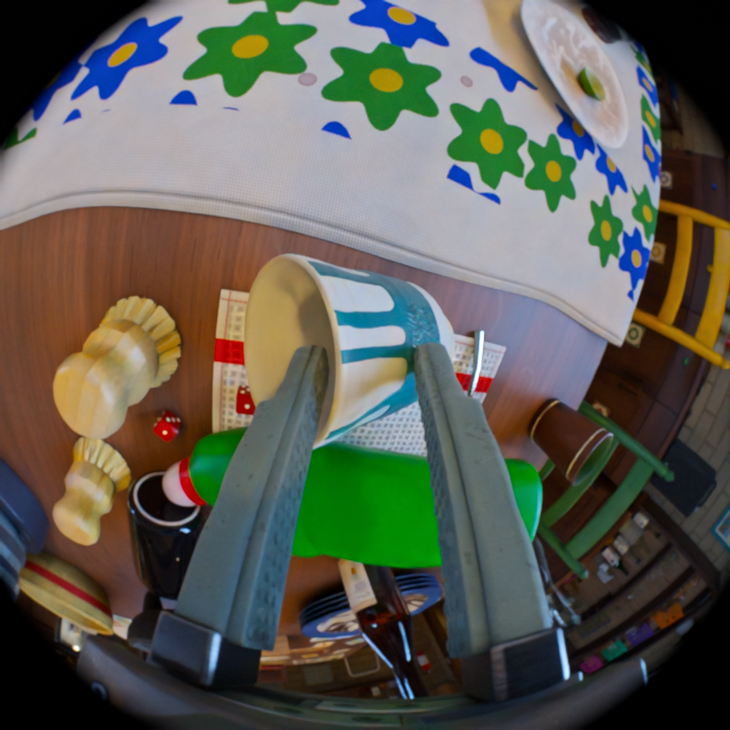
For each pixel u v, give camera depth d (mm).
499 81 128
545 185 179
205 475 148
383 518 149
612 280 243
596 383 1235
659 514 849
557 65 115
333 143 133
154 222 122
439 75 121
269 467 58
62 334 121
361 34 95
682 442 818
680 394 743
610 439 238
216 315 159
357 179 147
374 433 233
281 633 459
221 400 181
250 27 74
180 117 96
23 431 124
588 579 1191
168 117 93
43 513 153
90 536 108
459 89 129
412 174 153
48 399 130
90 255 112
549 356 269
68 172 78
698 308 647
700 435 771
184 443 188
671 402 787
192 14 50
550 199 187
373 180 150
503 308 222
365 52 104
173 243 132
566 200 191
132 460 178
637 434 947
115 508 191
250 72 95
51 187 75
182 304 149
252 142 119
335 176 143
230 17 64
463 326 217
